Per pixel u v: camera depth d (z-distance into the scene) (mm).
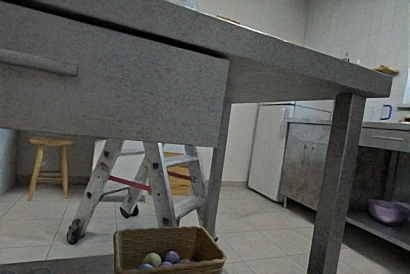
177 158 1308
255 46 322
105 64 264
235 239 1597
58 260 806
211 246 817
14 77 234
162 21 271
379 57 2235
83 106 260
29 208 1637
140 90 281
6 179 1872
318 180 2002
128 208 1679
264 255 1443
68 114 255
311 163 2062
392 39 2146
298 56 352
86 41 254
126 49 271
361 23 2433
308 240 1734
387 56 2170
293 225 1980
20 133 2067
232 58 328
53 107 249
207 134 321
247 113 2939
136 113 282
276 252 1499
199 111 313
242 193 2727
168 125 299
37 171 1774
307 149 2143
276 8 2942
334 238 471
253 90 578
